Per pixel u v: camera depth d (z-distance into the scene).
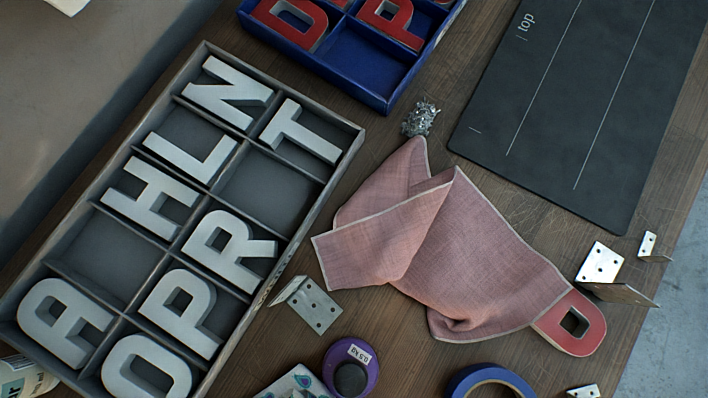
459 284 0.399
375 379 0.377
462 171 0.449
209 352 0.379
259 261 0.418
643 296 0.339
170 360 0.377
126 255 0.417
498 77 0.472
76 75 0.381
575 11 0.496
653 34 0.490
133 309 0.393
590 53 0.482
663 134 0.459
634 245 0.433
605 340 0.409
